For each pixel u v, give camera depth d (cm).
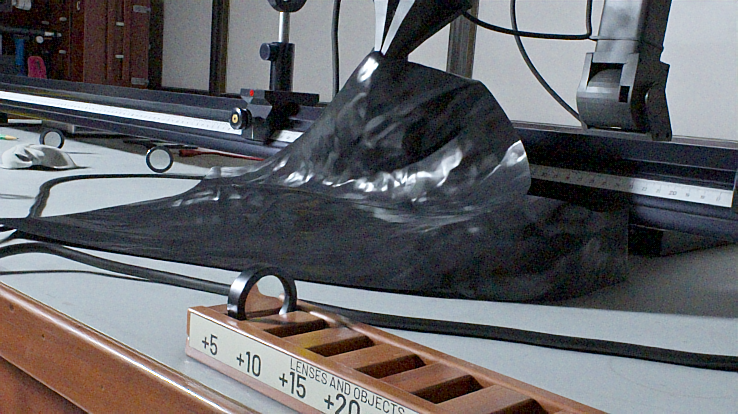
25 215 60.9
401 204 60.2
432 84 59.0
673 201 55.4
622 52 81.0
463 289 45.5
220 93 273.6
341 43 236.2
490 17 200.1
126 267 44.3
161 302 40.4
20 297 39.8
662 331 42.0
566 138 63.2
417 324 38.6
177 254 50.3
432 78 59.2
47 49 315.8
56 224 56.5
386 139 61.4
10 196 68.9
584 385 33.1
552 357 36.3
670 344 39.8
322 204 56.4
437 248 46.9
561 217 46.2
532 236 45.9
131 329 35.9
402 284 45.7
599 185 59.3
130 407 32.6
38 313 37.9
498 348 37.0
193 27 286.4
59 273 44.6
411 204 60.0
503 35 197.8
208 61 281.4
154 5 302.5
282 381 28.5
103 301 39.9
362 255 48.4
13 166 86.3
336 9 102.0
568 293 46.9
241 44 268.3
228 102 92.6
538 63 191.5
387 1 61.9
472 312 42.9
